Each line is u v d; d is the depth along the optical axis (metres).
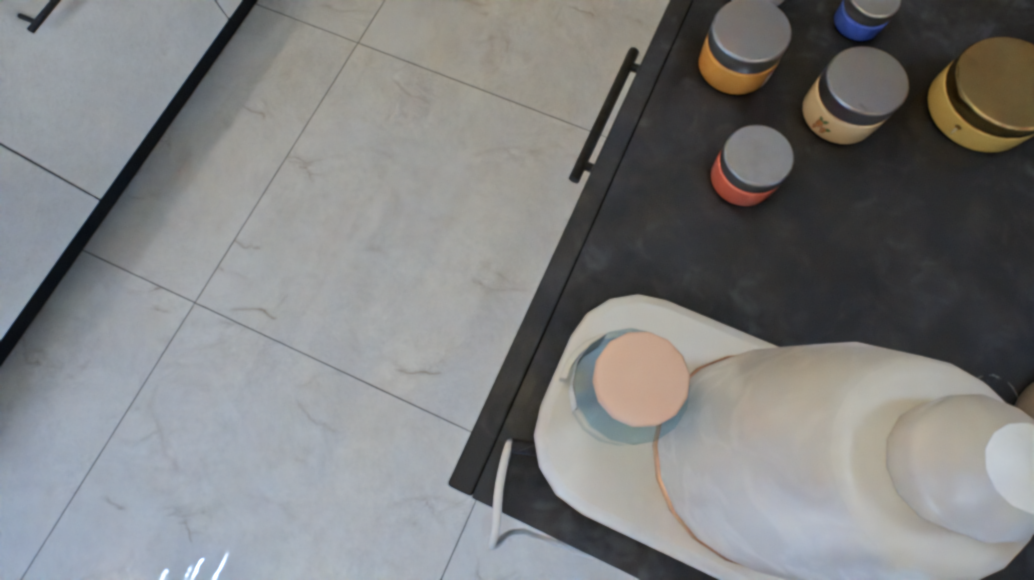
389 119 1.446
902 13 0.493
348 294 1.316
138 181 1.408
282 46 1.514
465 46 1.504
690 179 0.452
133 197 1.396
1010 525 0.153
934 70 0.477
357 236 1.357
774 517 0.216
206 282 1.330
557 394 0.357
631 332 0.272
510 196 1.380
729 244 0.436
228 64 1.501
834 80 0.424
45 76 1.071
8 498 1.202
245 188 1.398
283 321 1.301
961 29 0.488
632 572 0.373
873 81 0.423
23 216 1.136
